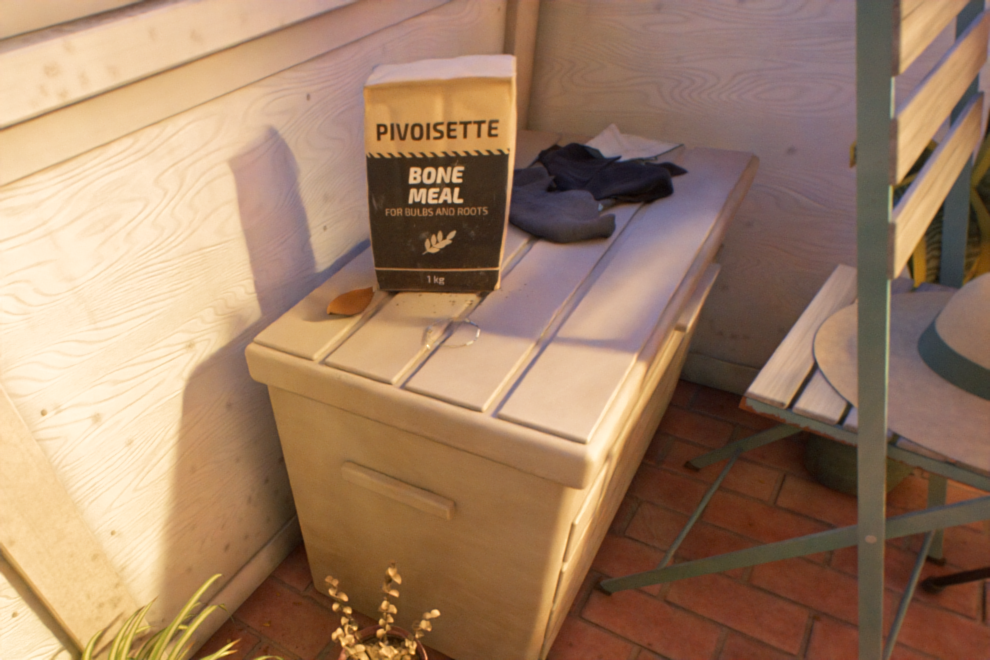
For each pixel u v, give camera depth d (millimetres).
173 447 851
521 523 708
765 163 1119
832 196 1094
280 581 1160
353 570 1002
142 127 637
